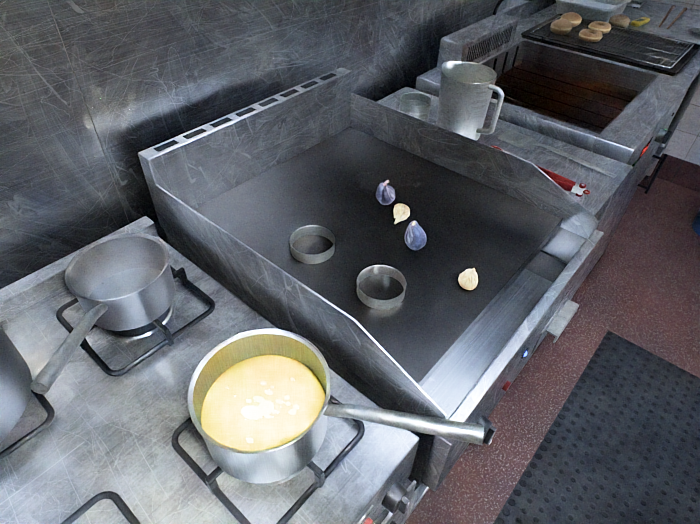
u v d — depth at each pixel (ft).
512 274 3.121
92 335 2.783
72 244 3.329
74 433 2.343
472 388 2.473
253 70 3.830
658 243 7.954
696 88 8.132
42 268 2.997
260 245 3.284
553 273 3.281
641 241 7.984
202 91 3.560
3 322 2.841
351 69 4.744
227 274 3.173
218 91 3.668
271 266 2.686
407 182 3.887
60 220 3.184
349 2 4.297
